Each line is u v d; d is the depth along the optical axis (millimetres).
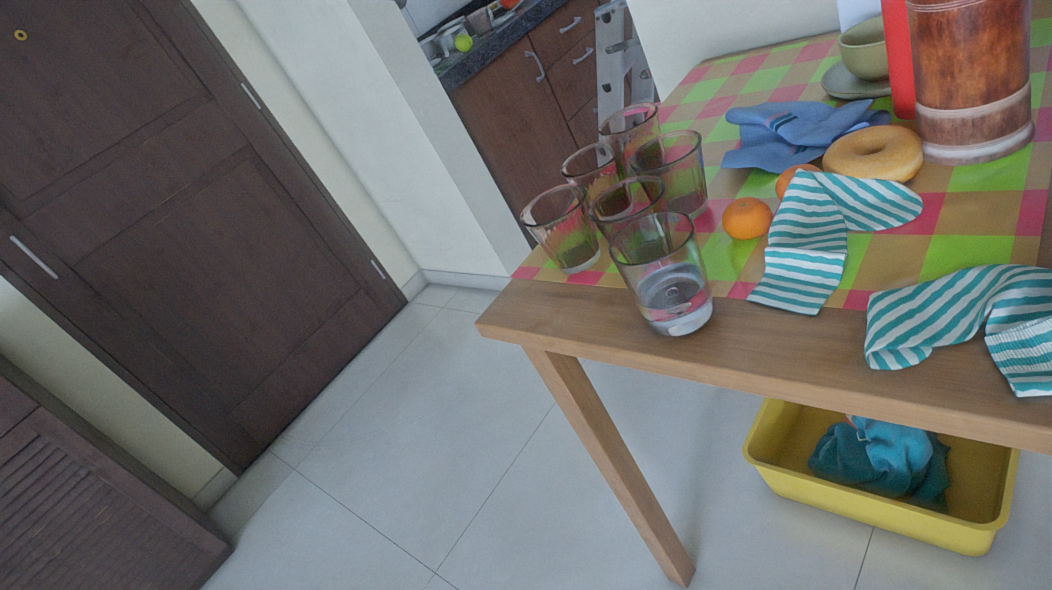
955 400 389
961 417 381
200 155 1930
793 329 502
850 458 1050
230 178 2007
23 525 1381
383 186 2270
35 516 1396
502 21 2135
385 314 2495
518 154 2192
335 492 1793
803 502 1112
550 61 2274
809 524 1086
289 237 2173
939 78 526
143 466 1825
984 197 515
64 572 1445
